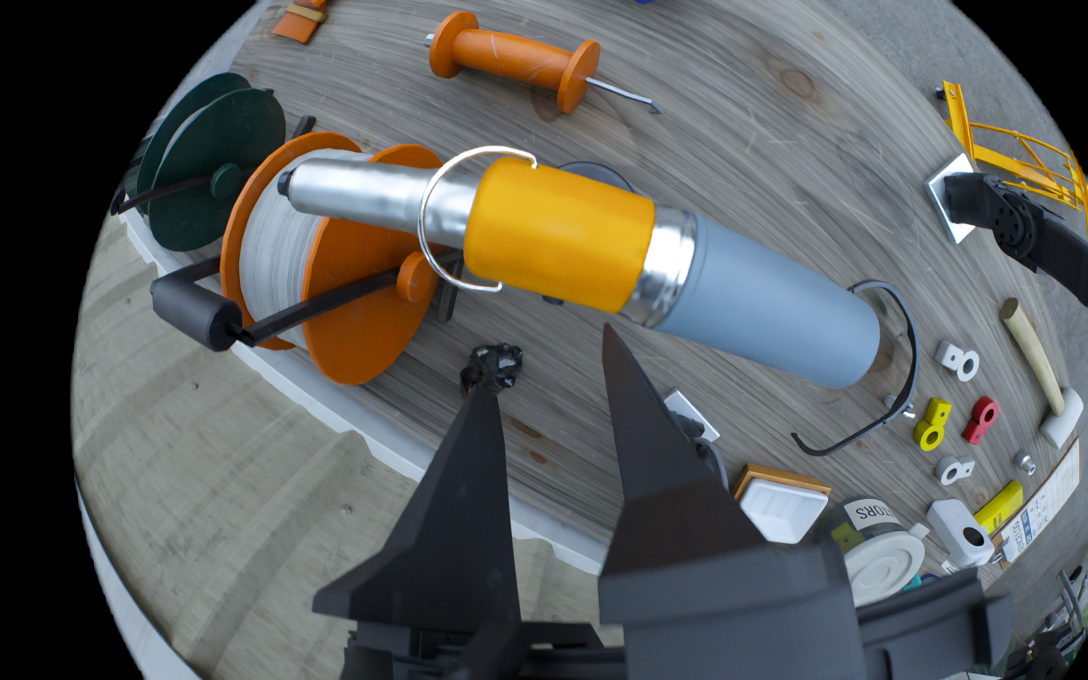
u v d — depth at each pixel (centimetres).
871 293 35.1
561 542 40.4
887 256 32.9
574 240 10.3
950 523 42.4
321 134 20.6
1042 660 13.9
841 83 25.1
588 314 39.5
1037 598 215.1
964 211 25.3
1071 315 93.7
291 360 35.3
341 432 35.6
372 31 24.4
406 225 10.4
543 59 23.5
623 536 5.3
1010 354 35.0
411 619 8.1
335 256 19.5
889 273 33.8
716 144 30.3
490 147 9.2
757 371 40.8
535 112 30.1
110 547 9.8
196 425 24.0
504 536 11.8
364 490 33.1
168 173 14.5
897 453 44.2
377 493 33.8
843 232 32.6
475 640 6.5
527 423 46.5
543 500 39.0
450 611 9.3
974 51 50.2
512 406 45.6
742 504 43.6
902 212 30.4
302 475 28.3
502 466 12.4
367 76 27.4
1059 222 13.8
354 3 21.6
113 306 18.8
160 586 13.2
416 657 7.9
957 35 49.6
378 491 34.1
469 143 31.7
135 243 24.5
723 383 41.9
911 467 45.0
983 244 29.6
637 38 25.8
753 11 22.7
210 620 14.5
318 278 18.8
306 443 32.2
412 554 8.7
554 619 34.4
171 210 18.2
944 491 46.7
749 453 46.0
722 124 29.3
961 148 24.9
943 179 26.4
